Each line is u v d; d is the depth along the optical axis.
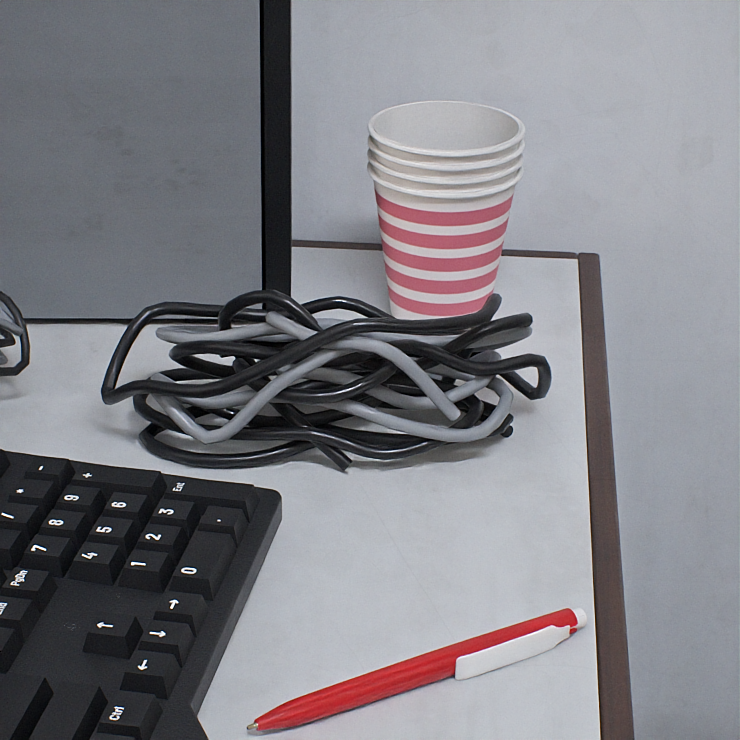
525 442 0.869
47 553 0.735
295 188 1.077
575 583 0.768
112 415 0.887
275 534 0.790
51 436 0.869
